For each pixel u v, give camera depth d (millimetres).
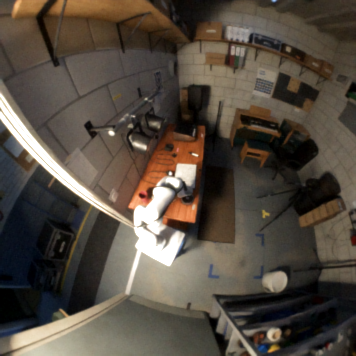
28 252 800
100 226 1737
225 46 1195
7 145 566
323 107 989
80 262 1319
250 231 1517
